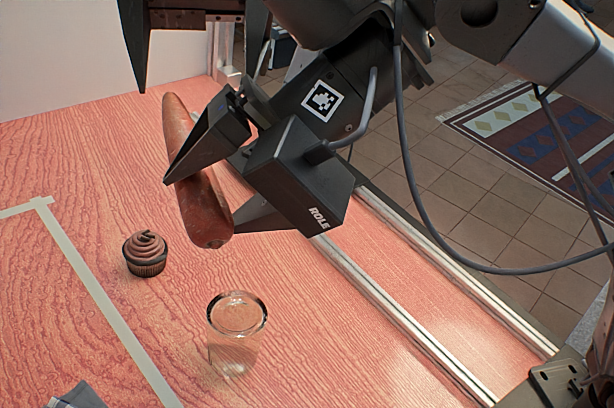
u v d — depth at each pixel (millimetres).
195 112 1155
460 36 395
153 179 1017
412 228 982
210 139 416
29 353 730
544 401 750
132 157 1054
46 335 753
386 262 942
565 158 444
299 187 365
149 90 1231
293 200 374
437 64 3411
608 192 2653
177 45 1221
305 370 769
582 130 3056
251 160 375
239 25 3152
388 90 427
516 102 3186
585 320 1504
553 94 3326
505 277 2146
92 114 1138
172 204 975
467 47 400
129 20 519
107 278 839
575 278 2192
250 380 747
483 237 2299
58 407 668
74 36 1069
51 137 1066
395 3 391
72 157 1032
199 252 902
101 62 1135
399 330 838
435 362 798
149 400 706
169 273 862
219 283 861
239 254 911
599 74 399
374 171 2530
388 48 415
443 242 424
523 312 903
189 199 473
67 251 866
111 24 1101
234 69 1274
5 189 947
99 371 726
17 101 1073
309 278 893
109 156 1048
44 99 1105
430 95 3113
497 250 2252
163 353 759
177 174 462
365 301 873
